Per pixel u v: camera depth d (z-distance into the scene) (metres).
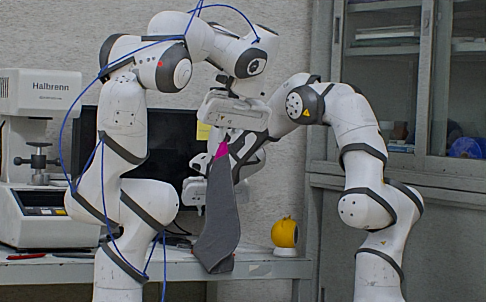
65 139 3.743
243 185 3.684
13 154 3.502
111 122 2.733
